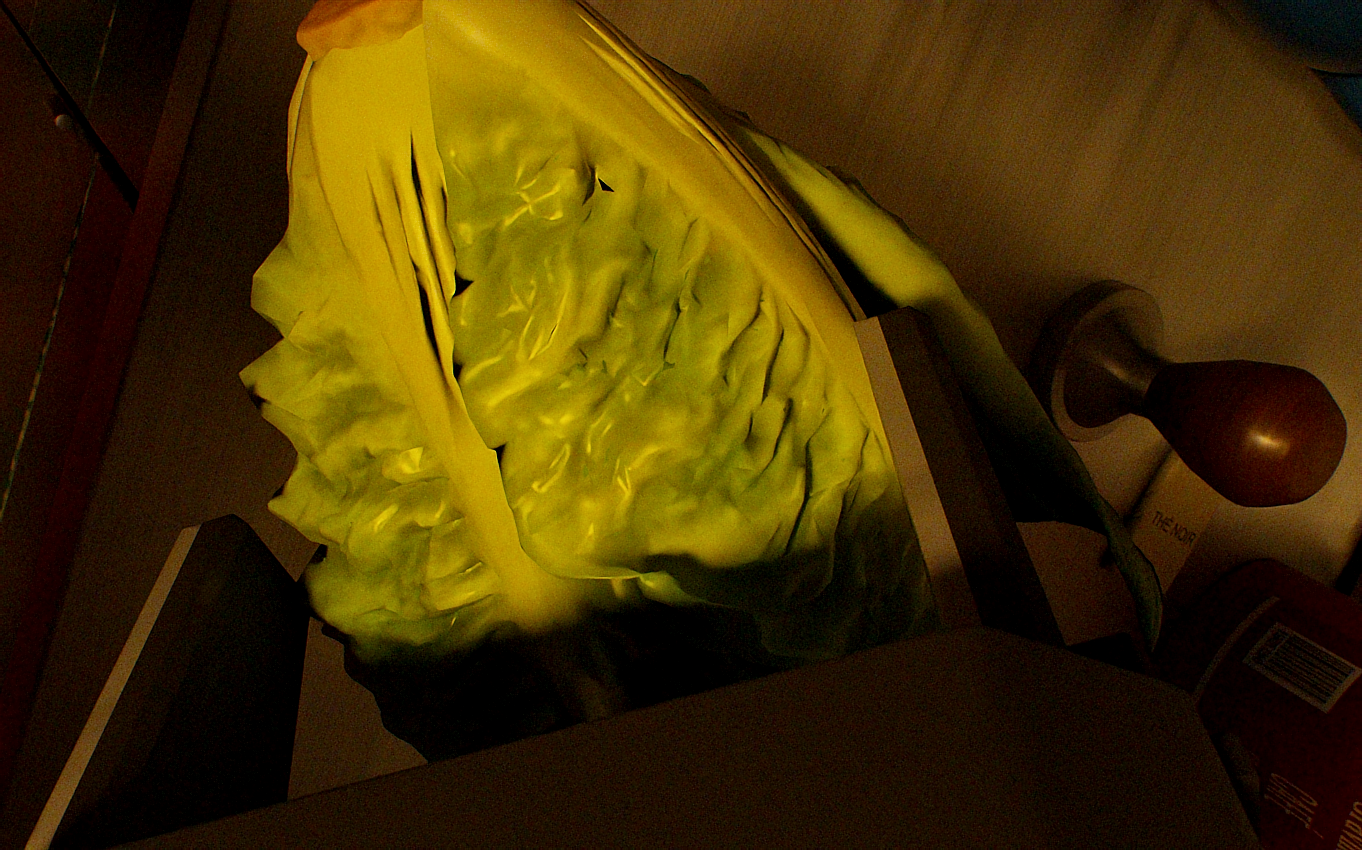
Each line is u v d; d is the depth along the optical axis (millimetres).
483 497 137
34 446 427
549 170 130
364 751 322
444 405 135
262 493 279
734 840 81
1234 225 434
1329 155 448
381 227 132
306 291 141
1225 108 406
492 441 132
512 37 128
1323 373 504
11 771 273
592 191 134
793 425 142
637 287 134
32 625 281
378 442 141
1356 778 450
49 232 481
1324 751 460
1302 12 320
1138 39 372
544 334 130
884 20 320
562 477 134
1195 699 503
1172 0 373
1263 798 480
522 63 129
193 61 251
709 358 135
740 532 138
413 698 160
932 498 115
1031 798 77
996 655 86
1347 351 508
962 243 366
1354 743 454
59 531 275
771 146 157
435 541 143
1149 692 91
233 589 150
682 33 290
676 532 137
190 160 244
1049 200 379
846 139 328
